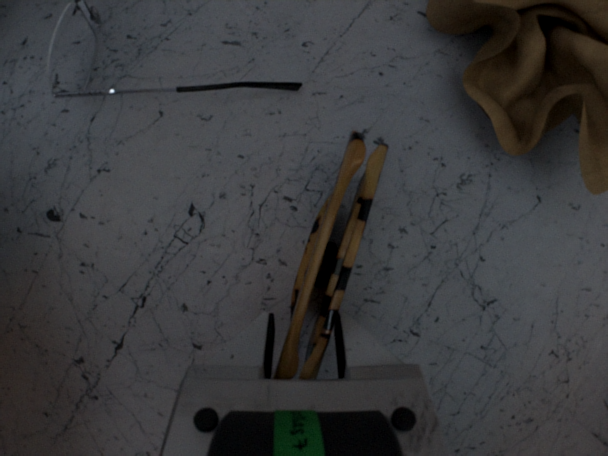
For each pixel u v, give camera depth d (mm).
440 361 166
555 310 167
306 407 76
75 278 172
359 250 171
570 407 161
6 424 166
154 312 170
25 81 184
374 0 183
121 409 166
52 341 170
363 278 170
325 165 175
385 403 76
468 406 163
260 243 172
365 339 120
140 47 183
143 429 165
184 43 182
